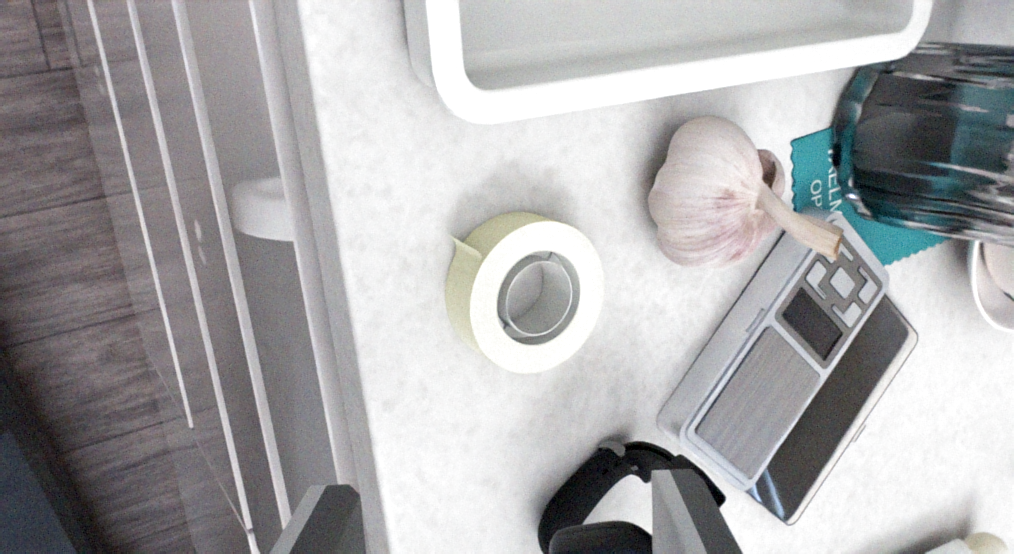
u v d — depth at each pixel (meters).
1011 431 0.529
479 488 0.355
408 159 0.308
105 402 1.169
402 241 0.314
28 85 1.043
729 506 0.428
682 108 0.359
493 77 0.296
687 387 0.388
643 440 0.391
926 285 0.459
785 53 0.324
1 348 1.095
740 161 0.328
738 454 0.395
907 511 0.498
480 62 0.307
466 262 0.317
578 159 0.341
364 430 0.334
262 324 0.446
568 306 0.331
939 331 0.473
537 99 0.280
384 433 0.329
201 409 0.740
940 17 0.417
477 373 0.342
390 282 0.316
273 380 0.456
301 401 0.413
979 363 0.498
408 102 0.303
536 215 0.329
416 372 0.330
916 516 0.503
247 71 0.352
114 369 1.164
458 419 0.343
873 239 0.429
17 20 1.023
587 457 0.378
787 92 0.383
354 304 0.312
